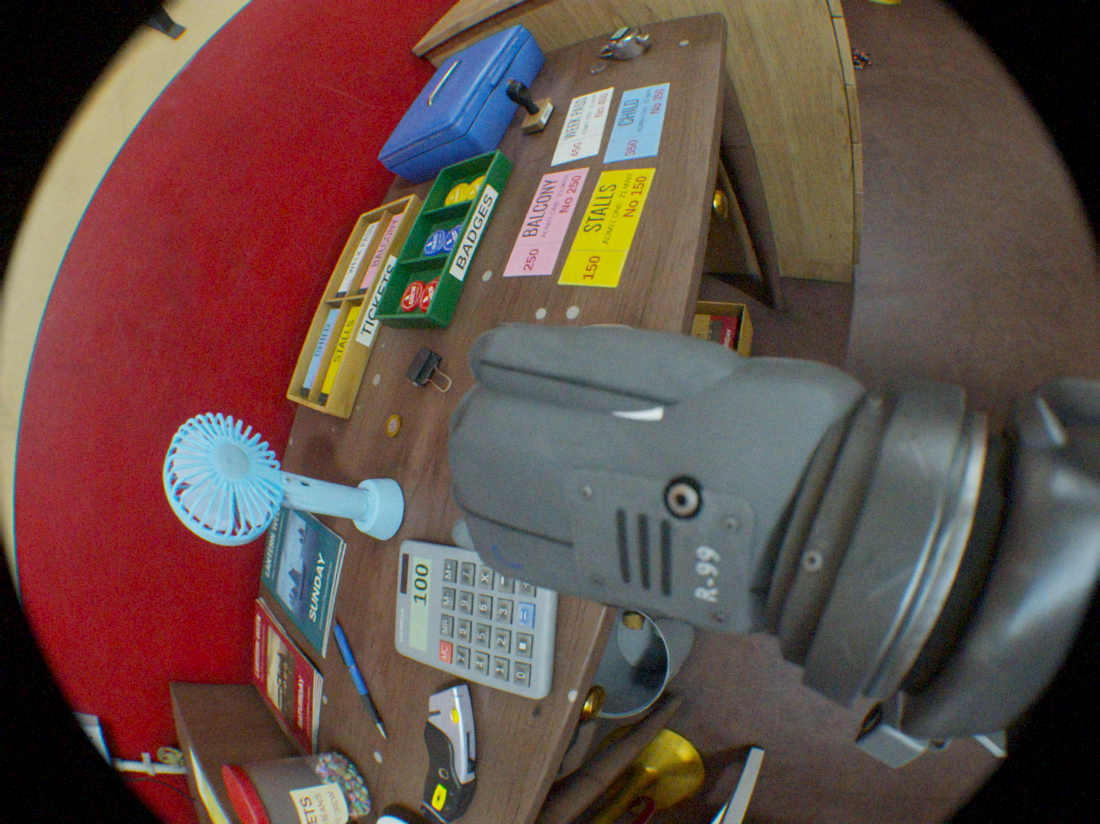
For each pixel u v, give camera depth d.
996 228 0.638
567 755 0.843
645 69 0.381
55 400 0.243
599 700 0.301
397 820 0.254
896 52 0.854
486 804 0.245
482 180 0.437
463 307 0.405
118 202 0.269
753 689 0.764
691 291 0.291
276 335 0.516
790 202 0.722
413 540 0.358
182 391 0.408
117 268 0.296
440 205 0.478
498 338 0.104
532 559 0.109
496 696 0.274
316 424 0.508
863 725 0.089
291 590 0.449
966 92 0.672
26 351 0.193
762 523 0.068
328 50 0.436
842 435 0.063
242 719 0.393
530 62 0.471
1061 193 0.451
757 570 0.071
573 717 0.250
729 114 0.473
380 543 0.381
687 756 0.757
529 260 0.374
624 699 0.744
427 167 0.499
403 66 0.556
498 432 0.102
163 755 0.278
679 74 0.352
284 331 0.525
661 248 0.306
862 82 0.938
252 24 0.312
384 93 0.548
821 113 0.477
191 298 0.398
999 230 0.632
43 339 0.216
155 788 0.255
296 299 0.531
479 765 0.261
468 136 0.425
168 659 0.369
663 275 0.299
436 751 0.258
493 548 0.118
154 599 0.367
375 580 0.372
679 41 0.370
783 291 0.985
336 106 0.490
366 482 0.373
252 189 0.431
